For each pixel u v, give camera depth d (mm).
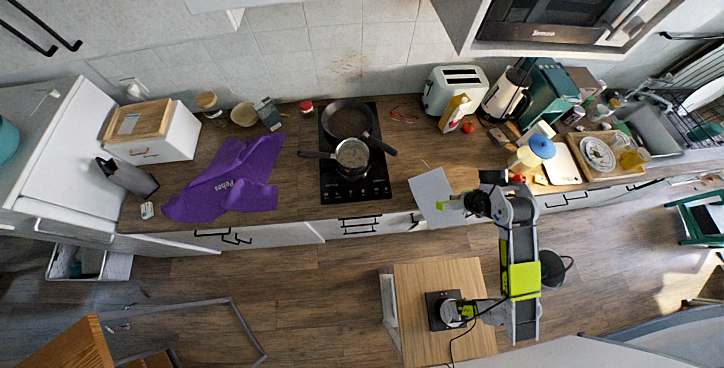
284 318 1457
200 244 1253
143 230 814
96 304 1447
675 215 1715
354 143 920
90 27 377
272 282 1554
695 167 926
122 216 837
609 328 1368
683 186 1841
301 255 1635
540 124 841
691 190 1821
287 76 933
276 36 766
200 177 886
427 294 814
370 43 831
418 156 950
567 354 1114
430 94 952
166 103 860
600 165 892
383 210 851
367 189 882
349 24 756
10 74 703
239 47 784
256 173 916
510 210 398
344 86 1020
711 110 1100
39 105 652
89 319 604
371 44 836
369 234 1547
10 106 654
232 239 1181
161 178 910
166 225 824
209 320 1440
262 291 1528
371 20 749
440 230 1708
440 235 1692
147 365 1251
